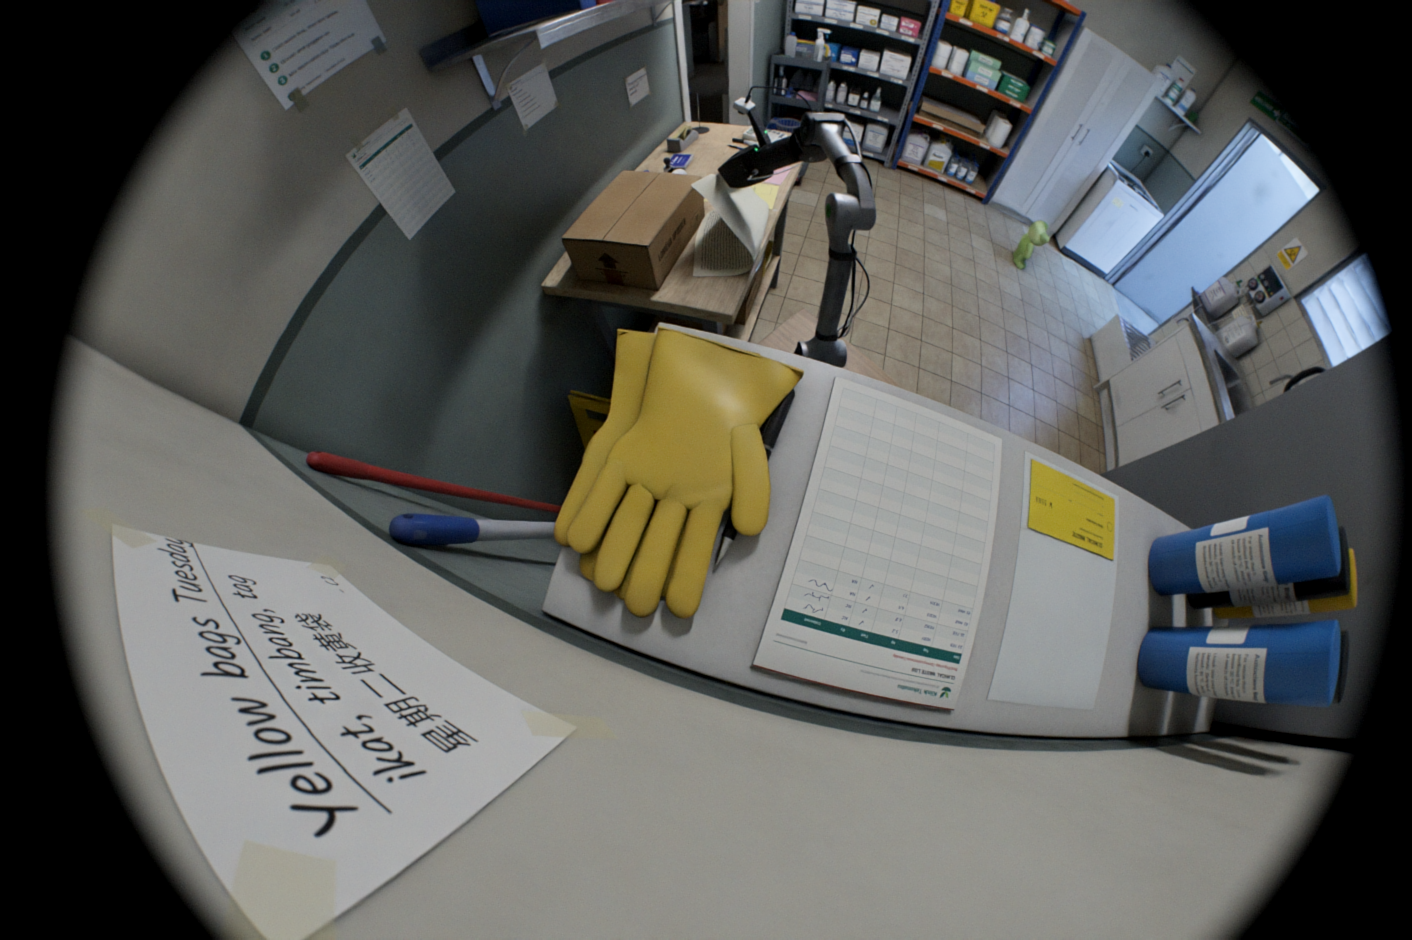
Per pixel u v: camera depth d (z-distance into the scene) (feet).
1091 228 5.630
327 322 1.171
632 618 0.740
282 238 0.719
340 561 0.423
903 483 0.790
